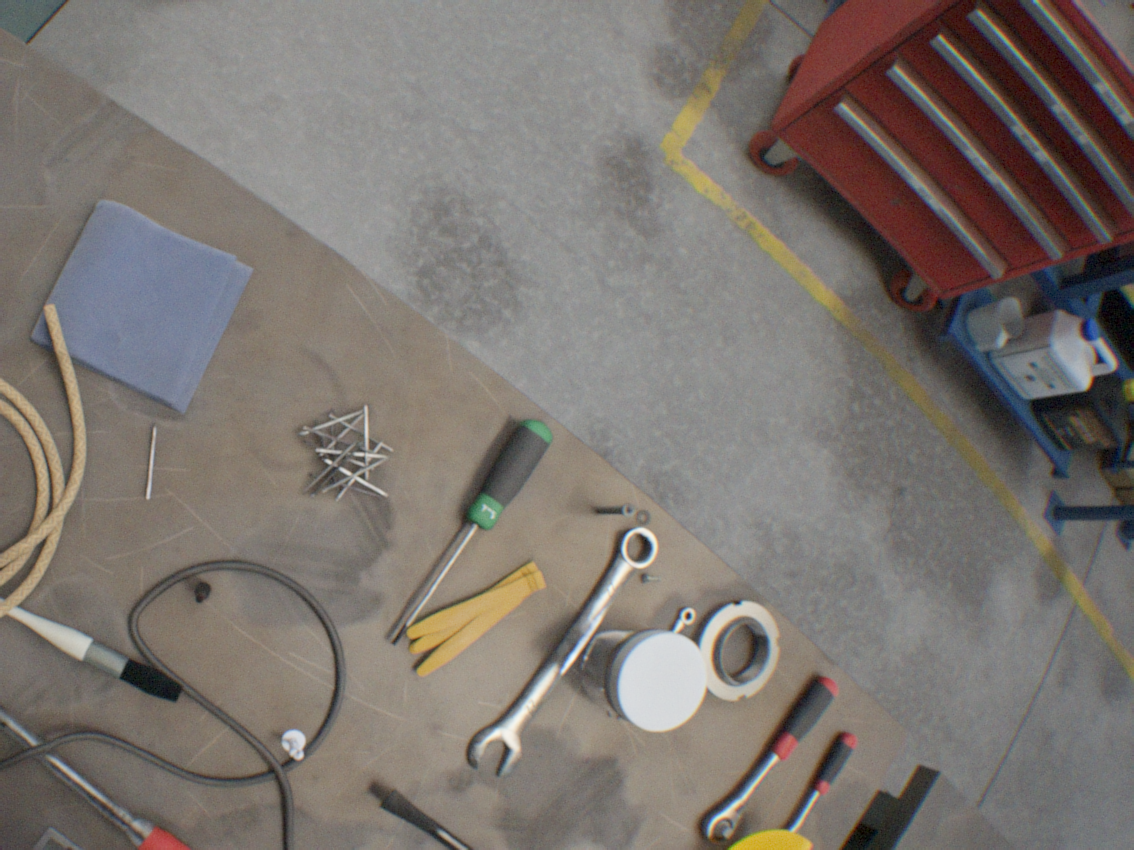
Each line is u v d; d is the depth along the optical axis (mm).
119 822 641
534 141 1635
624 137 1637
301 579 678
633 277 1613
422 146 1633
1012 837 1504
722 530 1574
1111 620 1546
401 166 1630
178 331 688
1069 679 1536
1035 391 1366
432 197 1625
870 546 1569
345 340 693
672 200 1626
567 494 683
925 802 656
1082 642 1543
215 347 692
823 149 1404
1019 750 1524
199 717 670
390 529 681
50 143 707
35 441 679
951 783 657
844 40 1279
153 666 673
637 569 670
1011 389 1429
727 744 665
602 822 661
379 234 1619
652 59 1653
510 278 1612
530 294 1610
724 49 1656
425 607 676
